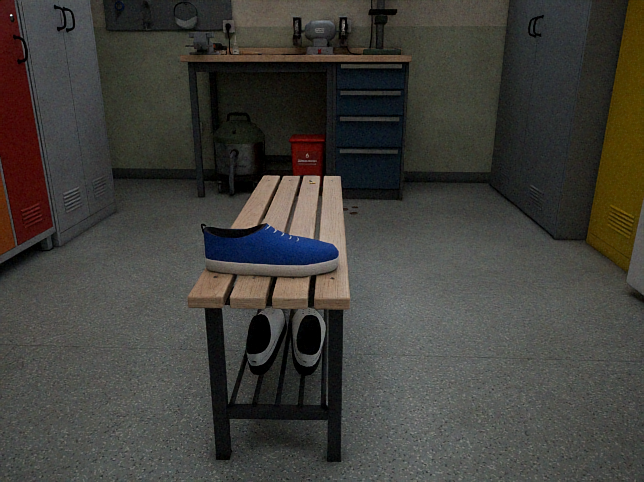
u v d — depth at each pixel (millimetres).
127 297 1953
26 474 1107
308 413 1109
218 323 1041
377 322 1766
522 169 3107
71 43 2567
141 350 1589
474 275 2165
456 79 3664
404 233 2707
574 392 1389
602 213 2415
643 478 1099
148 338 1659
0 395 1371
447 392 1388
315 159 3414
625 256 2215
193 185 3784
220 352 1062
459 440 1210
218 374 1079
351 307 1875
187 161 3948
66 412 1305
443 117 3752
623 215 2232
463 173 3874
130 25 3634
